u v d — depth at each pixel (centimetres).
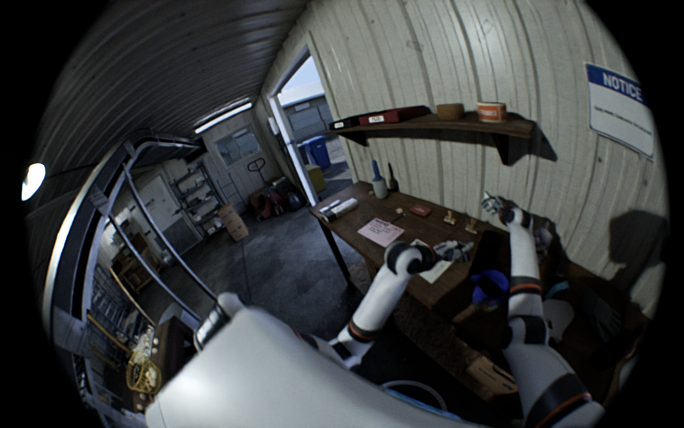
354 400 5.6
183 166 333.3
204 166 362.7
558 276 33.5
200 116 215.2
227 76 140.7
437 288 56.2
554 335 22.7
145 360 53.0
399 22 48.4
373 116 70.8
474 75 42.5
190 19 33.4
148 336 71.4
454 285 54.5
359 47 74.1
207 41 63.5
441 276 59.4
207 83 128.2
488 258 52.6
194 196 371.3
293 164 324.0
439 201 92.8
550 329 24.6
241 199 447.6
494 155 55.3
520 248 30.6
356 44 73.9
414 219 90.5
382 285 37.1
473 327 40.4
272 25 84.1
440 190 88.9
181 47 51.1
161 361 56.6
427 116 63.1
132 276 265.1
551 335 23.2
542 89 25.4
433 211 90.8
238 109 291.9
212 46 73.0
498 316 39.0
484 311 39.5
